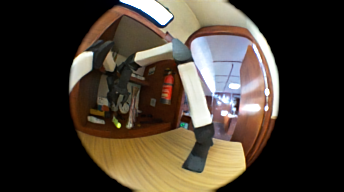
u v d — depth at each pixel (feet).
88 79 0.448
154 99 2.381
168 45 0.729
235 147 0.494
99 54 0.258
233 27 0.873
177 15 1.141
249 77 1.535
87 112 0.438
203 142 0.479
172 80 1.837
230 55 2.758
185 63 0.649
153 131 1.270
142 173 0.199
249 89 1.589
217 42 2.293
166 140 0.882
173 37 1.598
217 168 0.246
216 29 1.353
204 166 0.323
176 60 0.641
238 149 0.406
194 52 2.755
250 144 0.509
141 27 0.932
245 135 1.083
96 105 1.147
